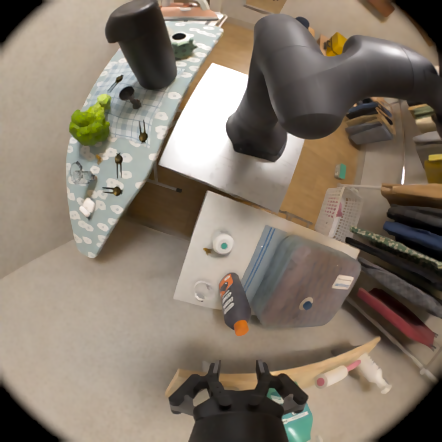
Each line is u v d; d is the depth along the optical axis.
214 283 0.577
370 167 1.216
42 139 0.271
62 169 0.433
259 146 0.456
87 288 0.417
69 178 0.400
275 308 0.465
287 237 0.538
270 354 0.418
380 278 0.548
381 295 0.648
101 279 0.501
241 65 1.122
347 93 0.117
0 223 0.158
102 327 0.312
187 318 0.514
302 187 1.392
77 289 0.382
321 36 0.680
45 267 0.353
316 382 0.214
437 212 0.249
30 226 0.310
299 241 0.518
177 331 0.435
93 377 0.151
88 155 0.396
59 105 0.273
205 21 0.335
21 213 0.257
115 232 0.936
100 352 0.232
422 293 0.237
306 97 0.137
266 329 0.561
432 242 0.263
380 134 0.849
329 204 1.393
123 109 0.382
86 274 0.476
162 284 0.660
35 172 0.290
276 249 0.575
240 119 0.362
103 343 0.264
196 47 0.328
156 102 0.391
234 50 1.074
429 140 0.264
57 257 0.444
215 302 0.595
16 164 0.191
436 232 0.303
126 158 0.415
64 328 0.222
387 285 0.482
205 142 0.487
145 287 0.591
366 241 1.123
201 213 0.526
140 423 0.091
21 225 0.261
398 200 0.643
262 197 0.535
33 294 0.224
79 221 0.431
